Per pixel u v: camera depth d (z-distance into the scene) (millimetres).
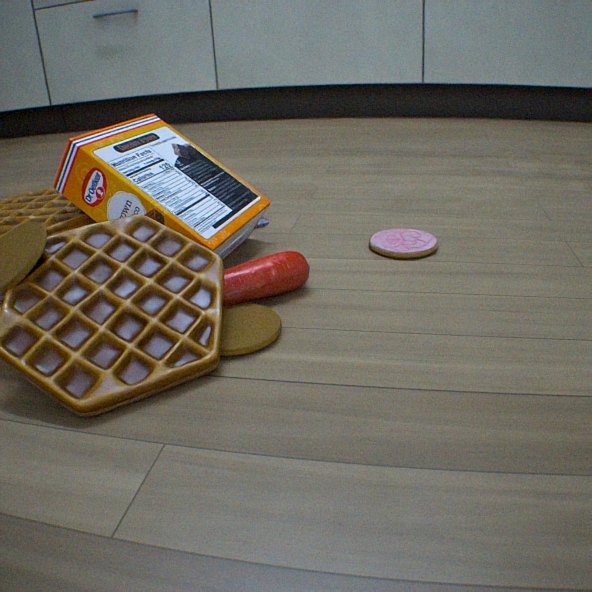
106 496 281
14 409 353
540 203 717
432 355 393
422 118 1463
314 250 592
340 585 227
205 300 414
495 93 1422
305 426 330
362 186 824
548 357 380
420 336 418
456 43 1328
